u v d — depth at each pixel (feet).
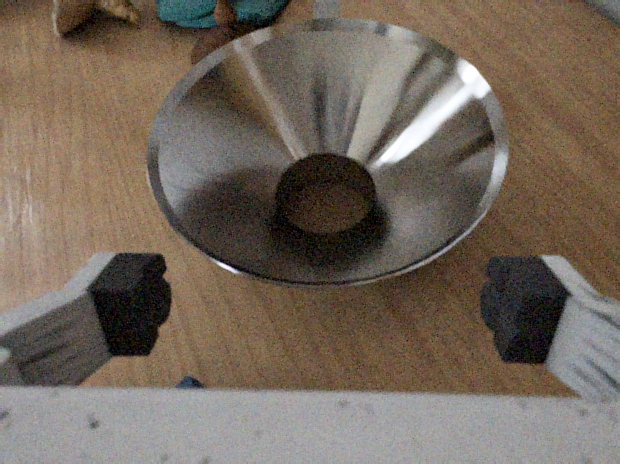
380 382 0.567
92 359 0.292
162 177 0.519
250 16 0.937
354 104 0.658
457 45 0.912
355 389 0.564
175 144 0.561
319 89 0.663
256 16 0.933
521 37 0.911
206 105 0.609
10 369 0.225
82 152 0.824
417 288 0.632
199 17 0.971
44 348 0.260
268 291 0.646
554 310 0.273
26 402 0.168
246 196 0.600
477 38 0.919
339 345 0.596
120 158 0.810
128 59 0.965
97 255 0.317
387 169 0.631
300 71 0.657
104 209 0.749
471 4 0.983
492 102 0.531
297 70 0.657
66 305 0.266
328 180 0.739
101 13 1.067
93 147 0.829
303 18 1.002
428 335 0.595
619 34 0.892
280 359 0.591
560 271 0.290
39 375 0.262
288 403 0.165
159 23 1.030
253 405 0.164
